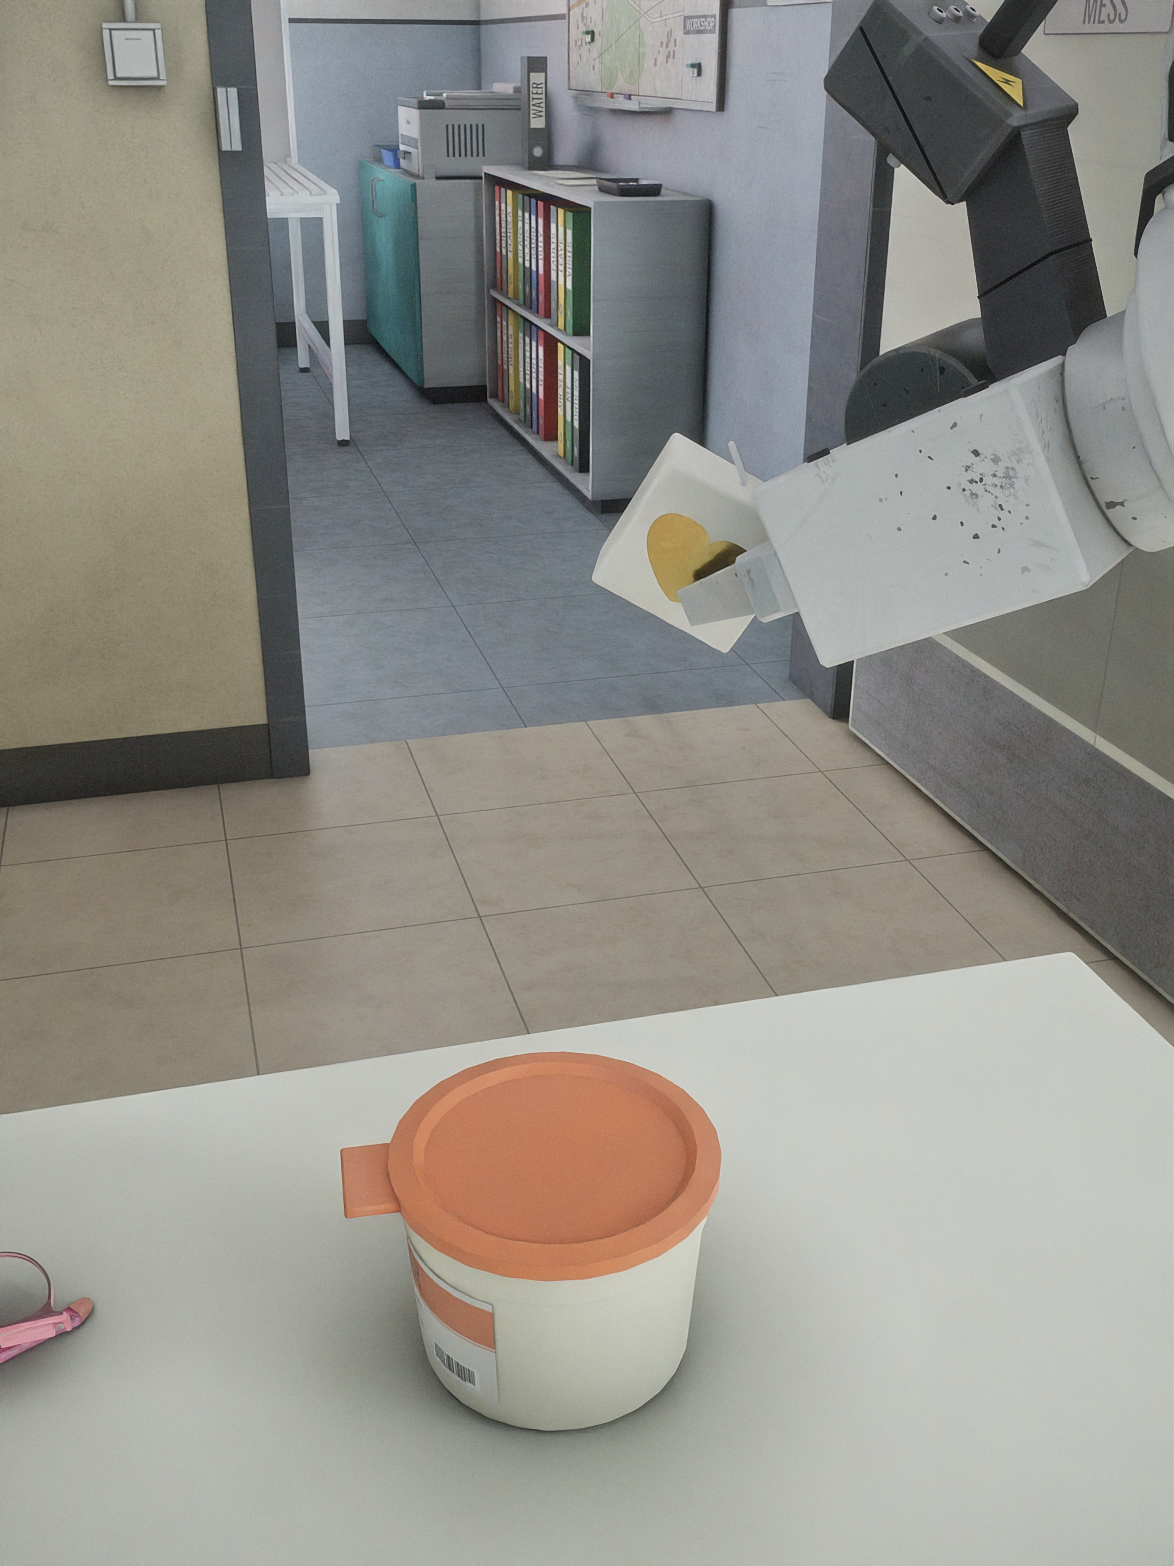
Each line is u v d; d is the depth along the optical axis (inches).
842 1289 19.40
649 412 157.79
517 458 183.10
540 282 175.53
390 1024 76.46
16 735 96.46
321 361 197.25
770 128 135.62
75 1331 18.68
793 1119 22.49
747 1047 24.11
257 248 88.52
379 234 228.03
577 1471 16.88
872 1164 21.58
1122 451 13.13
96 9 81.77
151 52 81.67
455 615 131.98
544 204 170.75
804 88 128.00
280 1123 22.33
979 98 12.96
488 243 195.85
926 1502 16.55
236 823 96.22
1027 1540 16.13
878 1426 17.46
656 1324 17.10
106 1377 18.04
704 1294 19.30
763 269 140.55
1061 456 13.20
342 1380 18.02
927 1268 19.74
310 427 197.45
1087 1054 24.00
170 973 80.55
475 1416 17.56
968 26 13.81
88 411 89.83
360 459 182.16
